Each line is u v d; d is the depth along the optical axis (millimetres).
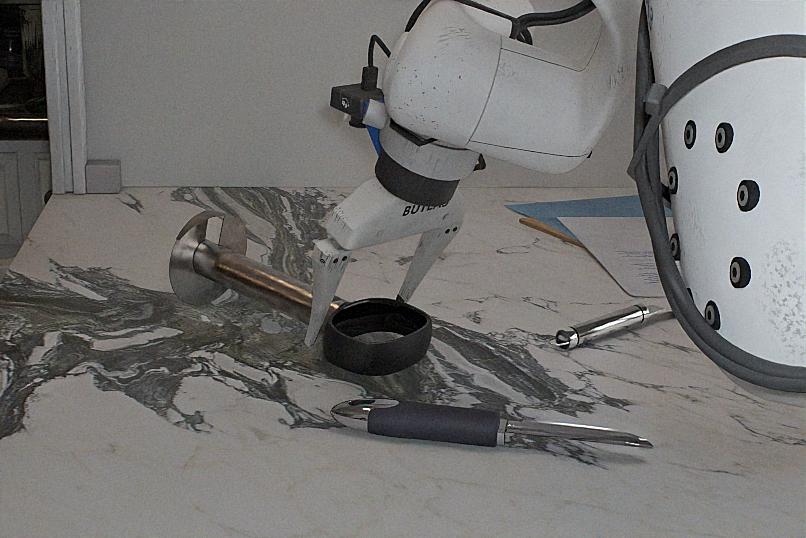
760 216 267
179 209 1375
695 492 752
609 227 1348
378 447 797
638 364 959
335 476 755
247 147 1476
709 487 759
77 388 873
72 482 735
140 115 1444
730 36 282
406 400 873
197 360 933
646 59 355
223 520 697
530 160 734
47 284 1098
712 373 946
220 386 886
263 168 1487
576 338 980
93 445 785
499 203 1458
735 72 279
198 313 1038
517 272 1187
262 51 1442
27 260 1166
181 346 961
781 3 269
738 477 774
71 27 1363
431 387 898
